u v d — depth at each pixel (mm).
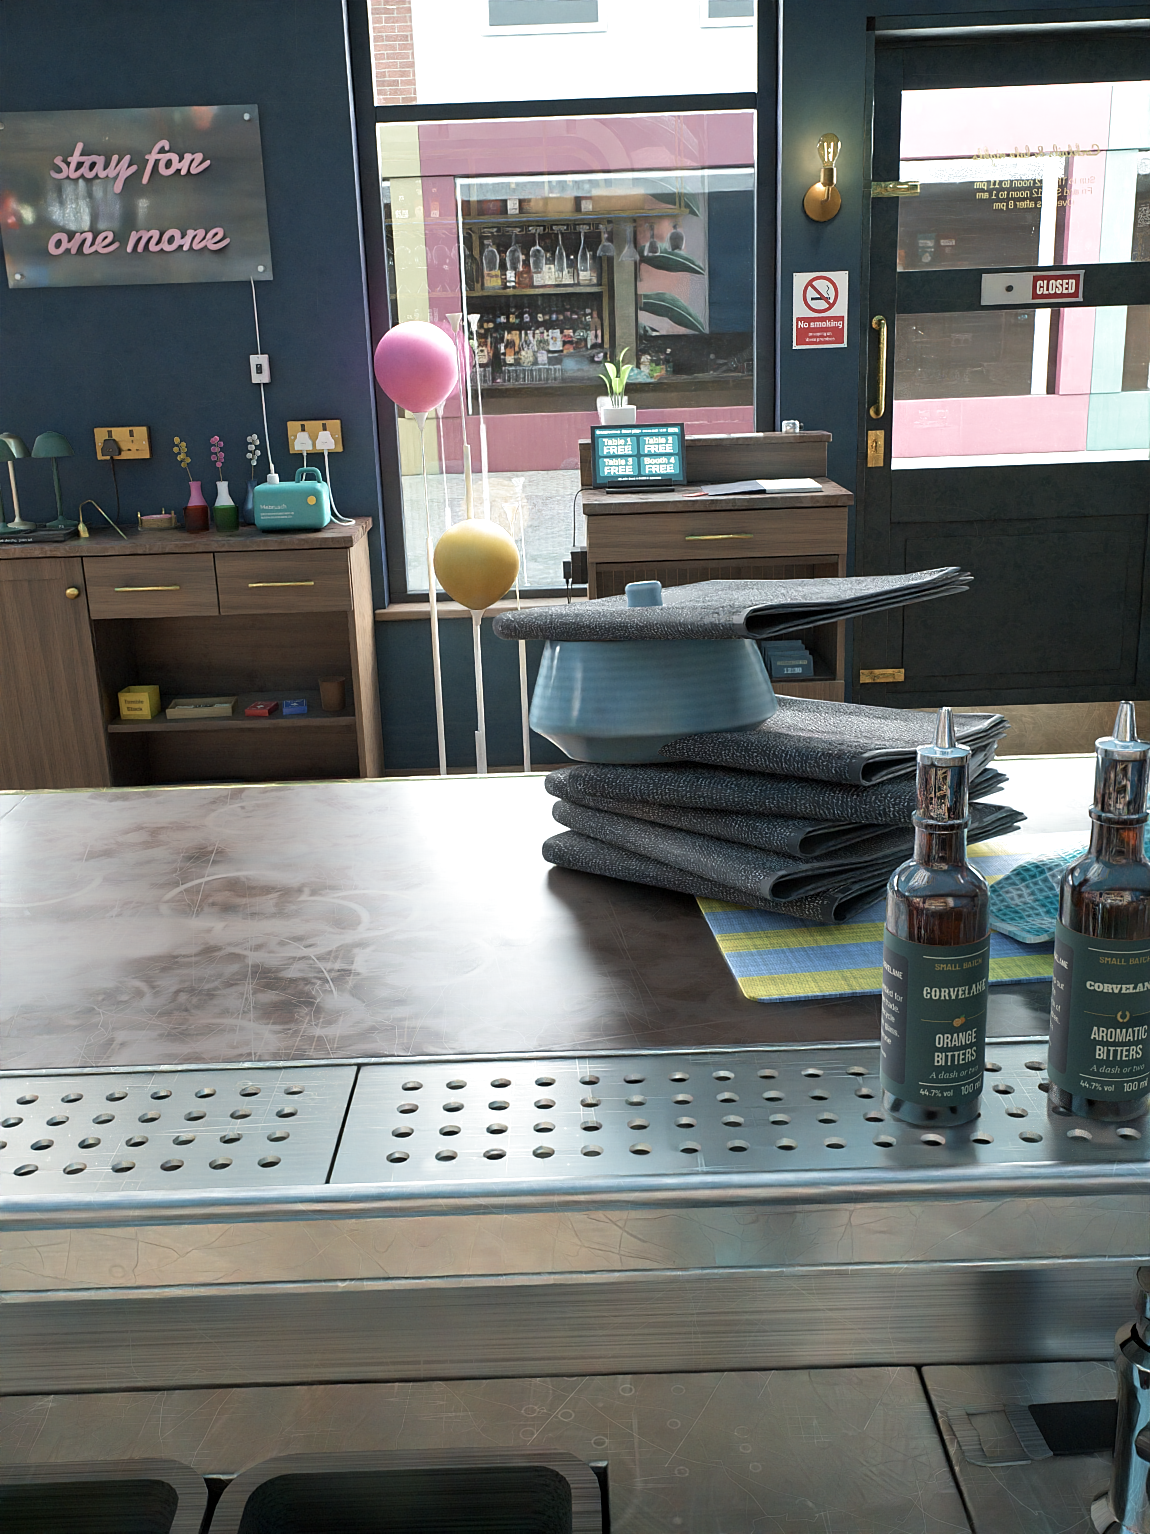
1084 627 4644
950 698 4701
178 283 4150
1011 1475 698
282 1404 761
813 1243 579
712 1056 678
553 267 4267
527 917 841
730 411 4383
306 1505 713
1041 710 4712
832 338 4197
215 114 4028
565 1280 581
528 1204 572
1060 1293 763
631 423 4087
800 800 798
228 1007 742
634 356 4338
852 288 4161
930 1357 773
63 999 758
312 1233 577
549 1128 686
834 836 819
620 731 837
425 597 4503
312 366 4214
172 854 963
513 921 836
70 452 4109
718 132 4168
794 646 4098
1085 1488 690
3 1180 599
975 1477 698
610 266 4267
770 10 4055
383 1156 606
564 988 750
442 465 4423
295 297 4161
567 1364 774
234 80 4004
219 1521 683
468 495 4033
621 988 747
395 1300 762
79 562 3964
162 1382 775
